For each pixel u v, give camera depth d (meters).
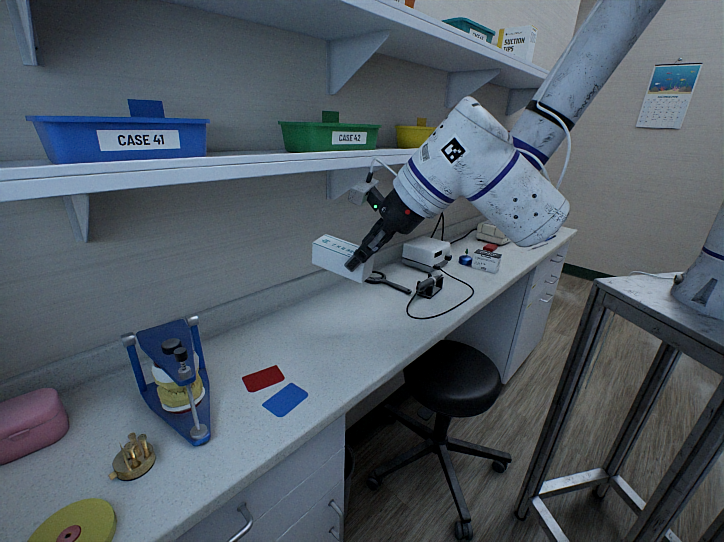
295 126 0.645
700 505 1.205
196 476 0.460
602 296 0.795
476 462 1.360
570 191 3.022
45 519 0.398
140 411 0.559
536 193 0.476
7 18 0.422
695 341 0.609
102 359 0.615
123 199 0.581
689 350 0.620
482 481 1.285
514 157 0.472
